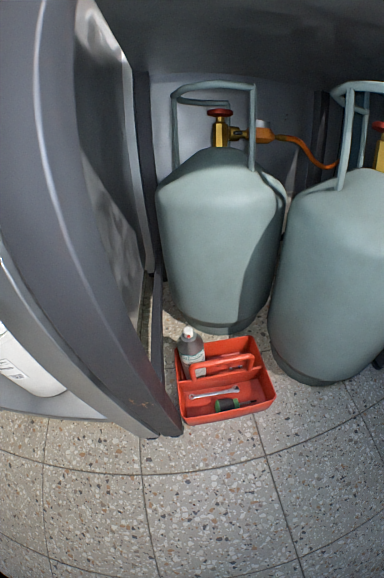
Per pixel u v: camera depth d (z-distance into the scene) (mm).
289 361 386
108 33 169
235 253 367
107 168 320
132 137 464
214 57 281
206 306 455
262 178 337
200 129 530
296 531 164
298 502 215
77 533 126
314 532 153
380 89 113
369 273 203
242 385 433
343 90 159
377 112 507
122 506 206
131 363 143
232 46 227
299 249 286
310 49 190
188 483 263
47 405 244
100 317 106
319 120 473
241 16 124
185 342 354
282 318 373
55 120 52
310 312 298
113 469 268
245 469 285
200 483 264
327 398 389
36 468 214
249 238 355
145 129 430
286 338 372
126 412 211
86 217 94
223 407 364
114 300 130
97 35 137
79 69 138
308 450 301
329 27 105
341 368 315
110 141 325
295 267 305
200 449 321
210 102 359
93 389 159
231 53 259
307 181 637
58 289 89
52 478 211
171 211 346
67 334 109
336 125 557
